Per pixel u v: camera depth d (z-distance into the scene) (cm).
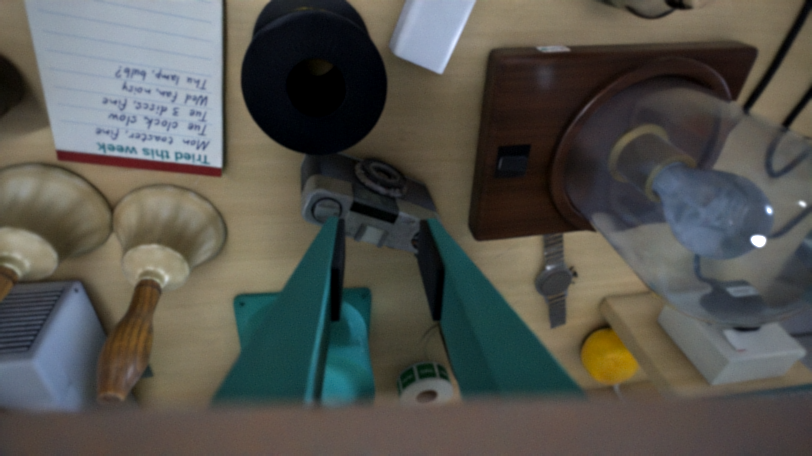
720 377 42.5
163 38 28.0
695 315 45.1
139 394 47.6
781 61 37.7
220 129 31.9
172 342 44.2
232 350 46.4
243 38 29.8
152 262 31.7
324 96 29.0
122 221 34.4
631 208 41.0
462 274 9.3
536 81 32.2
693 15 34.6
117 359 25.3
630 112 35.1
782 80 39.6
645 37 34.9
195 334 44.2
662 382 44.0
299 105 26.3
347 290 43.9
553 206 39.2
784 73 39.2
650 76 32.7
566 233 45.5
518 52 31.6
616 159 36.8
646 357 46.0
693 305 46.3
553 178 36.4
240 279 41.3
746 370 42.6
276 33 23.1
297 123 26.1
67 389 34.8
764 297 80.2
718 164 43.9
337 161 34.2
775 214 49.7
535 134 34.7
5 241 28.9
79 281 38.3
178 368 46.5
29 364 30.9
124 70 28.6
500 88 32.0
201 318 43.1
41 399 33.0
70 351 35.3
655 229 47.6
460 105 35.4
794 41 37.6
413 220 32.7
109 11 26.6
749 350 41.9
